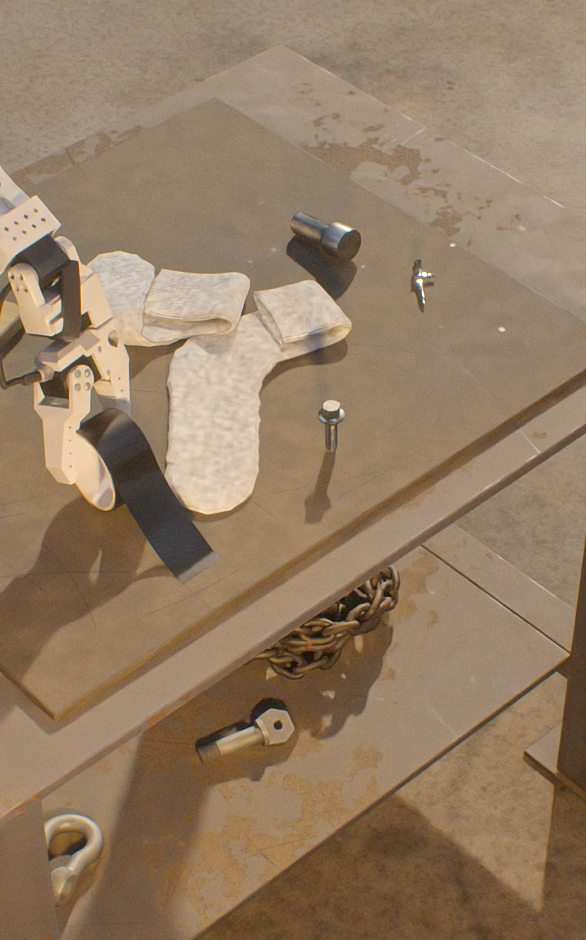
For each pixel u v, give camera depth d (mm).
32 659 1501
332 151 1987
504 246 1876
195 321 1770
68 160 1977
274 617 1541
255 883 1893
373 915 2084
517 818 2172
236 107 2043
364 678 2074
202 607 1538
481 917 2082
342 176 1943
